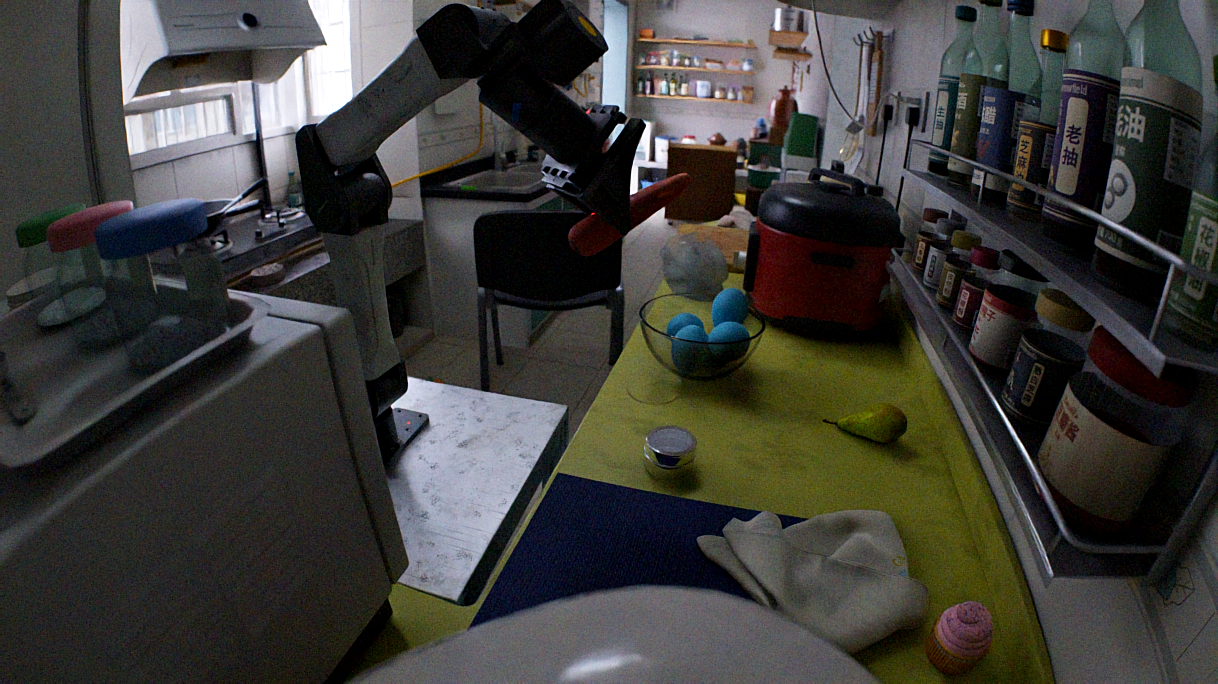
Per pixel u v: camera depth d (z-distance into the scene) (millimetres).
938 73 863
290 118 2354
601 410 781
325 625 338
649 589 224
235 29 1428
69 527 155
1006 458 349
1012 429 343
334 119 533
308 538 320
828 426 747
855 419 715
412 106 512
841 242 922
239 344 280
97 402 219
